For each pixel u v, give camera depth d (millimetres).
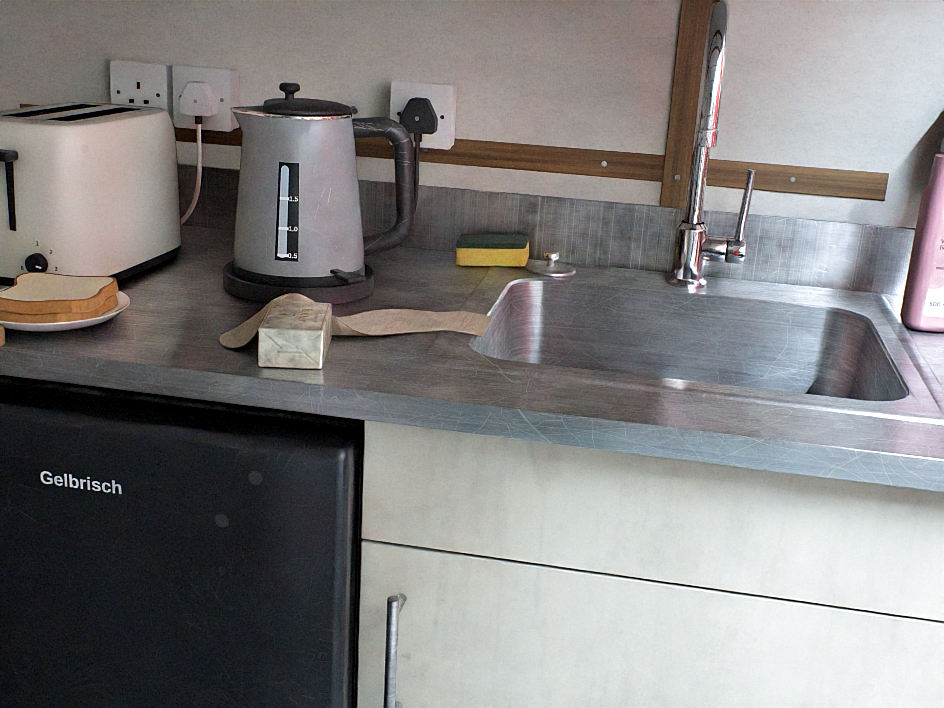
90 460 1115
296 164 1256
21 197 1243
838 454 968
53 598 1174
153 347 1120
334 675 1137
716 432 984
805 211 1501
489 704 1158
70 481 1127
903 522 1016
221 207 1644
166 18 1590
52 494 1136
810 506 1029
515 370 1102
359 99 1571
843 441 979
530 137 1541
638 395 1063
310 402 1050
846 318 1399
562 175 1548
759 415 1029
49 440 1118
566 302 1469
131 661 1179
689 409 1034
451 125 1517
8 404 1127
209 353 1111
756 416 1026
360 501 1145
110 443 1105
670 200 1526
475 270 1499
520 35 1504
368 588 1144
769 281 1524
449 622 1138
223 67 1595
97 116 1369
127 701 1196
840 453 968
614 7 1471
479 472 1082
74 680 1201
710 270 1535
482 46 1518
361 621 1157
